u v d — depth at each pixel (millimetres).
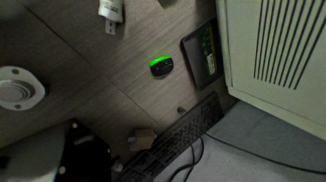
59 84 168
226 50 264
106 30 150
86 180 156
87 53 166
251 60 229
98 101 204
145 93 243
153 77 234
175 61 241
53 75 160
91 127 222
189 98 321
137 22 176
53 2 132
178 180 384
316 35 141
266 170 311
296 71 181
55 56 153
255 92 279
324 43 140
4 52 133
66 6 138
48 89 152
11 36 130
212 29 243
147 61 212
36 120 176
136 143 259
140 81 224
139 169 334
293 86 200
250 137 374
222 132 420
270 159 311
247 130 390
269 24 168
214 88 354
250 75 256
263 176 307
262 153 336
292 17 146
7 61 137
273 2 151
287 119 259
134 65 204
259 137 364
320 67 157
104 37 166
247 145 363
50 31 141
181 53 239
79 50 160
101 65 180
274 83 223
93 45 165
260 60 214
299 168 280
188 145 399
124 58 191
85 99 193
